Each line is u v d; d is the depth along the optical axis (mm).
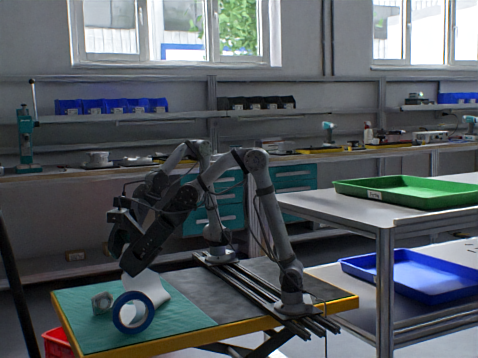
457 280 2216
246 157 1494
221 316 1592
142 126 4212
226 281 1900
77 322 1580
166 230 1571
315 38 4839
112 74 4068
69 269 3543
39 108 3862
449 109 5309
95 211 4116
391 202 2028
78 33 4029
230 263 2077
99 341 1440
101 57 4121
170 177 3799
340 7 4925
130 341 1433
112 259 3754
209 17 4503
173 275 2019
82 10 4025
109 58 4149
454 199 1928
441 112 5511
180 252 3886
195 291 1827
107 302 1643
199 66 4354
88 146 3988
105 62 4160
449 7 5689
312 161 4074
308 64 4834
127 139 4170
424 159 5580
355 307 1734
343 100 5046
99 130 4067
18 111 3364
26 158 3420
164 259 3846
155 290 1730
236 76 4455
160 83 4242
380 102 5159
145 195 1829
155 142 4215
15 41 3748
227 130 4543
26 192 3880
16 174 3238
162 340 1446
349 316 1873
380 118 5179
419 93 5121
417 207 1910
